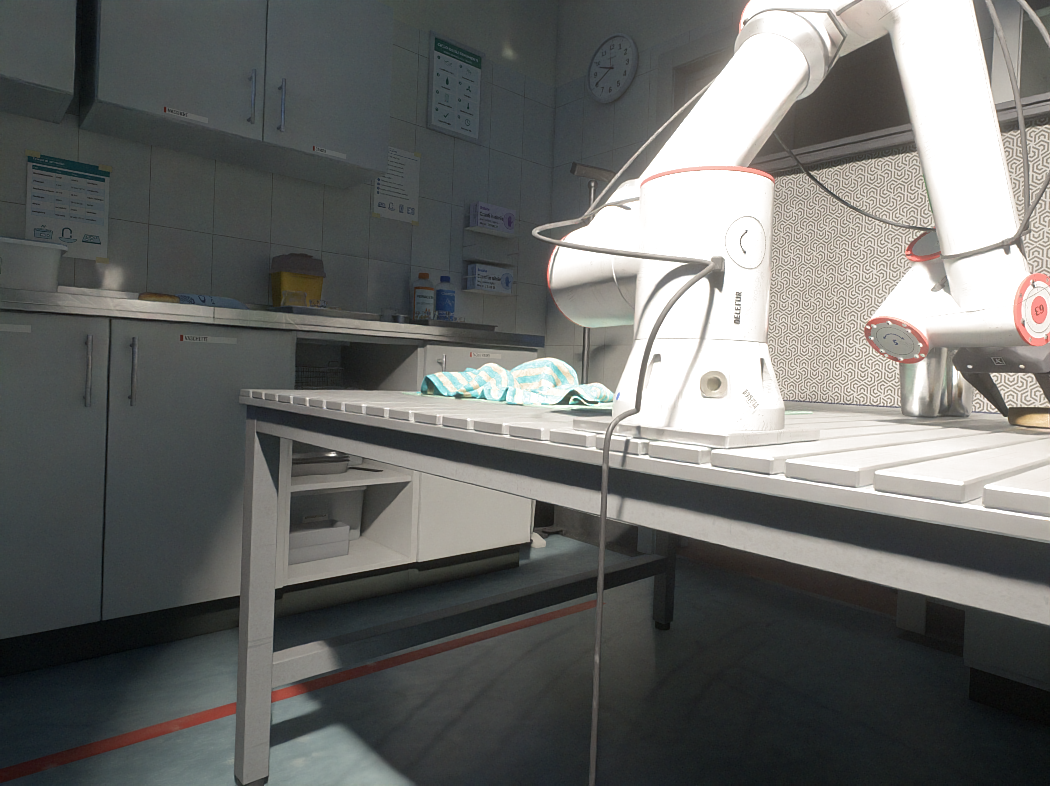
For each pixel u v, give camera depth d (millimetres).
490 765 1285
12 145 1961
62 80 1774
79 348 1574
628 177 2996
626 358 2982
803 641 1964
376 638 1328
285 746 1321
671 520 518
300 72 2193
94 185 2097
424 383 1172
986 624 1550
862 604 2312
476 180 3072
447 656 1764
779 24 757
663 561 1980
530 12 3251
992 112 694
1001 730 1496
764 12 774
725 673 1729
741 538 475
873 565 409
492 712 1485
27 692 1490
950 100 691
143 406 1667
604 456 511
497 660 1752
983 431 824
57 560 1561
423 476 2218
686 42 2774
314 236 2575
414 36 2831
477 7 3043
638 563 1914
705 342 539
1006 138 1443
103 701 1465
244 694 1162
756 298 548
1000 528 354
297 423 1025
